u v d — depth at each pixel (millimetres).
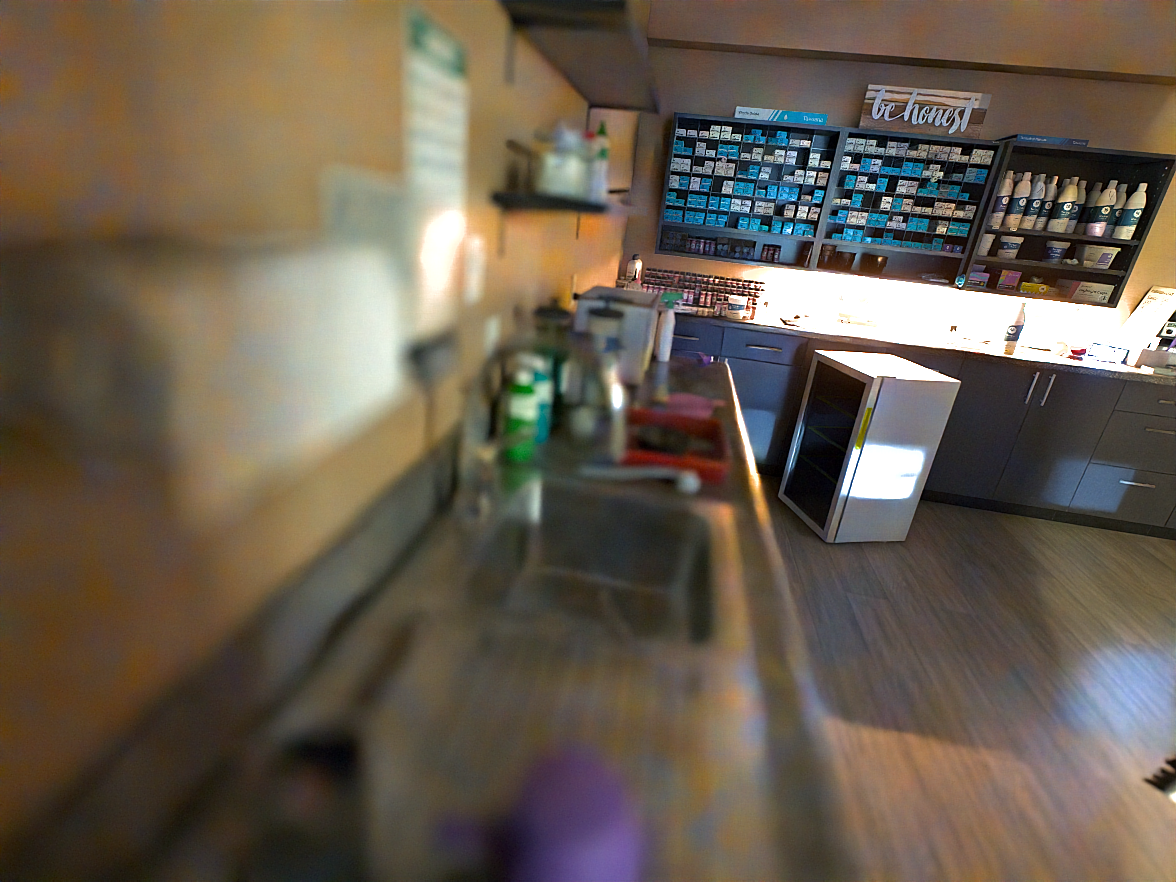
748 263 3471
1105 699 2089
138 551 462
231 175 495
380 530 838
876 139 3304
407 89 761
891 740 1823
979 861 1494
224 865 477
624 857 458
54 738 416
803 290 3705
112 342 315
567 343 846
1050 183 3125
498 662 718
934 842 1529
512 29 1101
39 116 345
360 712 627
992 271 3389
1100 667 2249
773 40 3135
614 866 449
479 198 1080
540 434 1356
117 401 328
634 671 729
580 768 498
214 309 347
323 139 608
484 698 666
